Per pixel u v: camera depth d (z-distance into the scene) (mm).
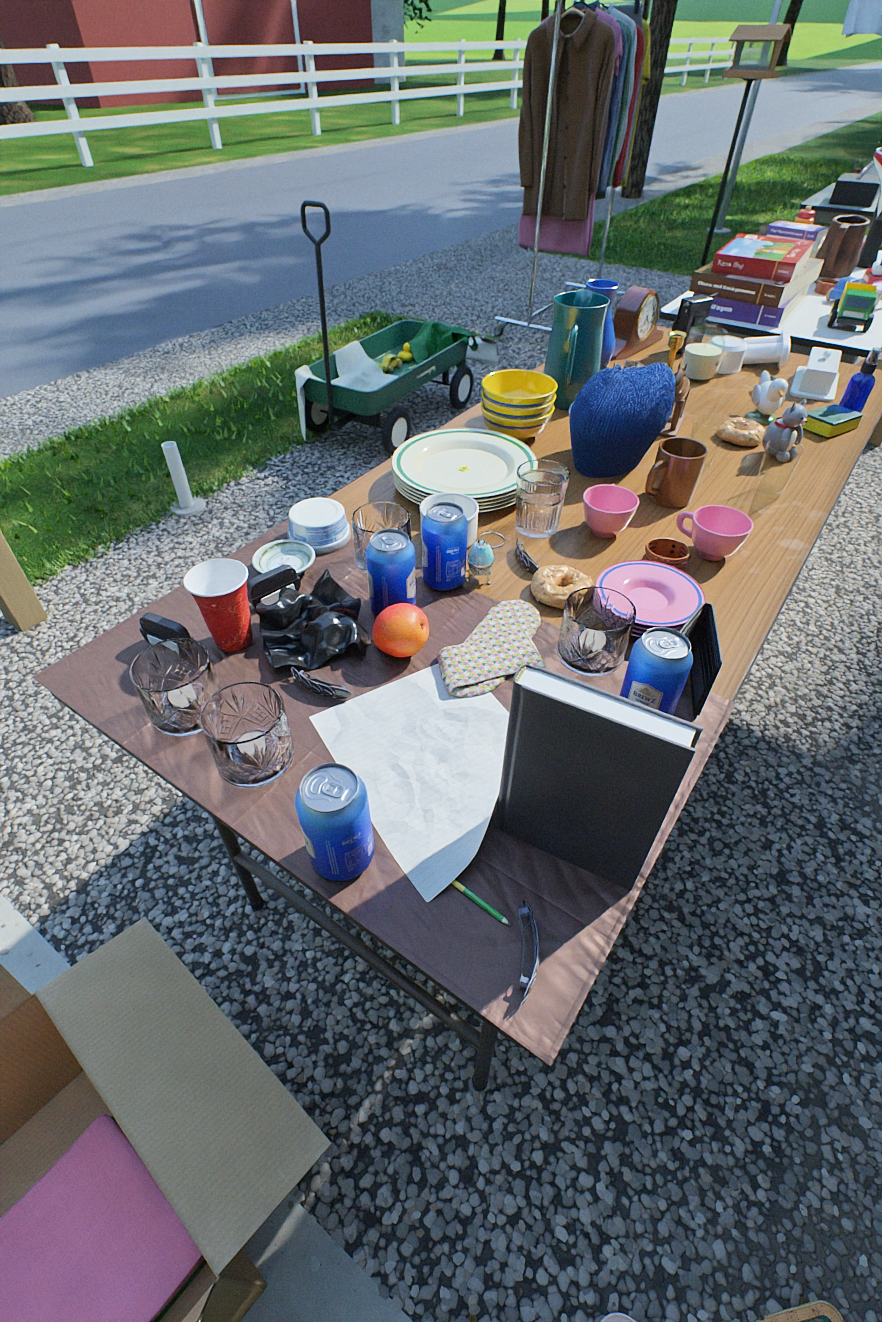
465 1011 1237
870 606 2106
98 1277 930
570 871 646
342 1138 1095
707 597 961
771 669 1899
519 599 959
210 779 727
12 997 956
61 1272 935
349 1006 1244
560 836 630
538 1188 1047
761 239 1966
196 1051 937
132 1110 870
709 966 1295
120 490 2652
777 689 1841
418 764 740
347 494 1178
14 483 2695
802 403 1208
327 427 3060
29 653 1955
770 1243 999
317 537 1023
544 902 623
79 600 2137
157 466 2799
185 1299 953
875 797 1581
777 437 1239
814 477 1220
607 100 3100
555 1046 535
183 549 2348
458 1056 1182
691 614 869
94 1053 919
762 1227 1012
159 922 1362
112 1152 1022
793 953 1313
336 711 799
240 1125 870
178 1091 894
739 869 1445
